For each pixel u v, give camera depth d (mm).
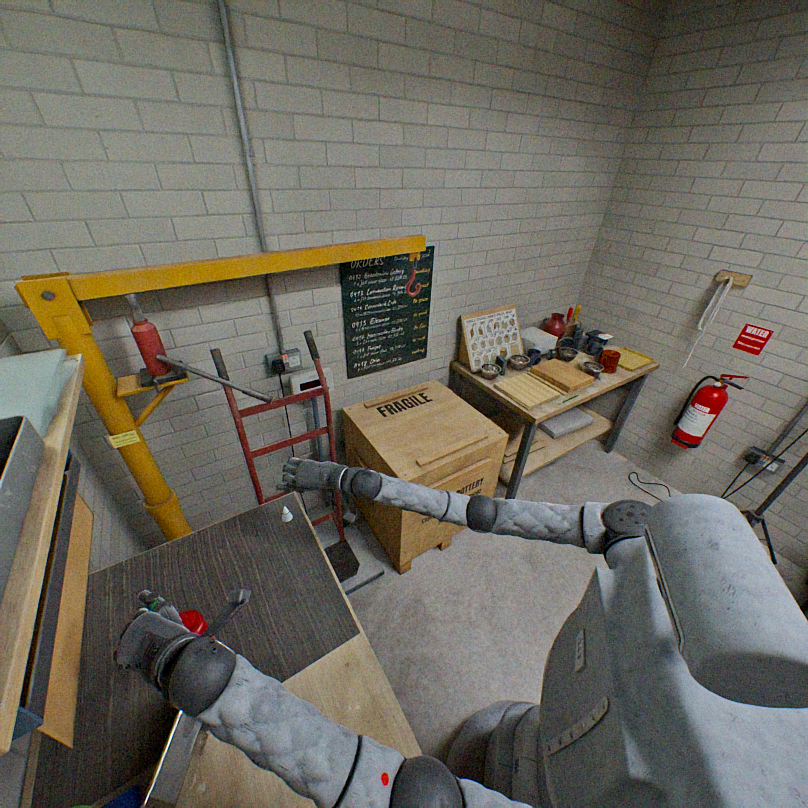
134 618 526
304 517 1107
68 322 1002
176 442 1564
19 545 359
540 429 2580
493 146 1683
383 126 1388
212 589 917
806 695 338
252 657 796
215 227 1258
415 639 1644
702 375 2145
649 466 2572
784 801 375
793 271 1715
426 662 1570
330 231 1475
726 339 2001
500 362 2104
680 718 437
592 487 2453
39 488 419
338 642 826
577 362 2295
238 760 662
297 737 406
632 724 483
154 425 1479
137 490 1576
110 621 847
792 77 1558
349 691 752
